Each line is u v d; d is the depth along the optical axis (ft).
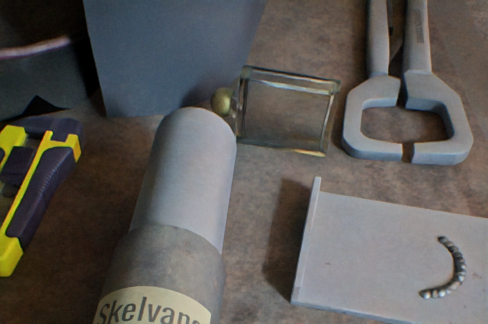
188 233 0.938
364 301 1.162
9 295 1.128
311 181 1.393
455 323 1.145
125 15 1.254
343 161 1.445
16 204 1.200
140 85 1.409
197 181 1.034
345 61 1.709
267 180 1.385
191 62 1.406
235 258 1.229
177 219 0.967
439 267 1.231
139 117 1.489
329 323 1.143
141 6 1.248
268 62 1.680
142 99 1.447
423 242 1.273
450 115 1.507
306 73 1.661
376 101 1.562
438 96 1.555
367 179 1.411
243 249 1.246
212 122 1.141
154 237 0.922
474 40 1.846
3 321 1.092
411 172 1.436
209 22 1.343
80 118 1.466
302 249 1.184
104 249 1.217
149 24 1.278
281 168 1.414
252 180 1.381
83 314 1.114
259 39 1.746
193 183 1.027
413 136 1.522
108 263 1.195
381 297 1.171
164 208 0.981
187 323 0.843
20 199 1.210
